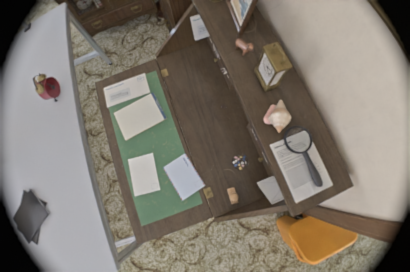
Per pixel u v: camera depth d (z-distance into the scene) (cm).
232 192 75.2
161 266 138.0
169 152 81.5
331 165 52.7
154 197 77.4
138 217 75.8
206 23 65.4
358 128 46.1
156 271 137.1
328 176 52.0
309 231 103.9
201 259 138.5
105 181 154.4
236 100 86.0
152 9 173.3
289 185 51.9
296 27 54.7
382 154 40.7
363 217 52.1
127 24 191.3
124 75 91.1
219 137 82.3
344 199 61.4
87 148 90.5
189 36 87.3
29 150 85.8
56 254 74.0
